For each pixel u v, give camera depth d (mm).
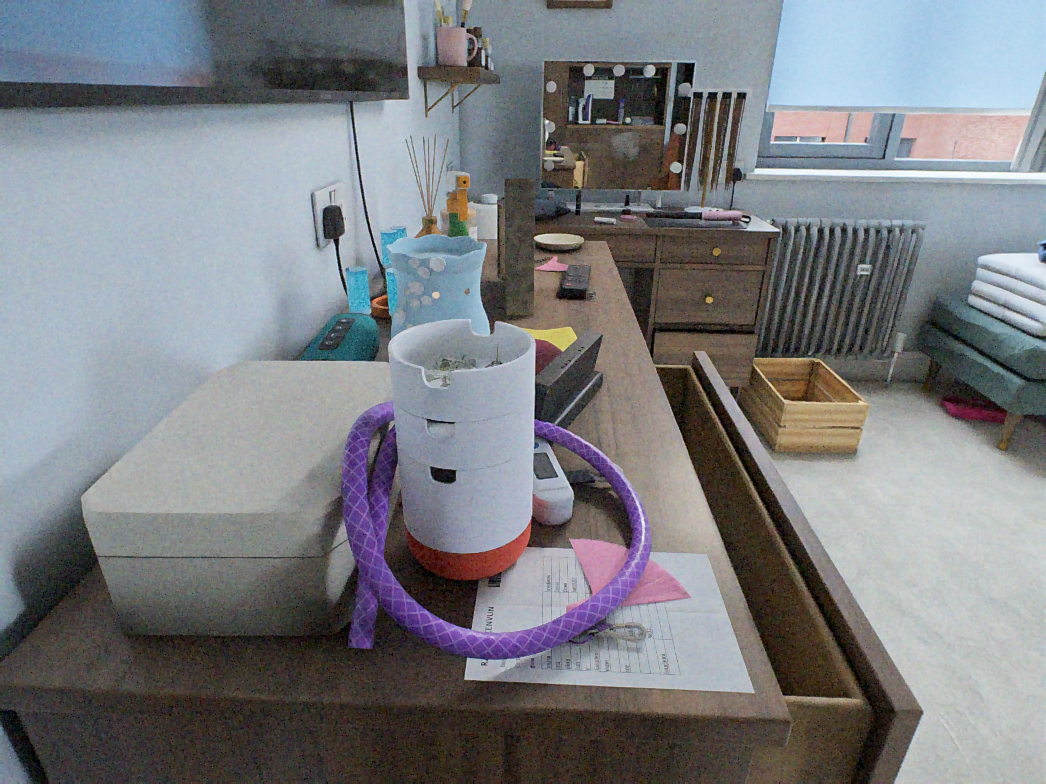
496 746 398
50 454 456
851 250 2553
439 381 443
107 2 423
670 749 392
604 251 1455
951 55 2348
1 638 418
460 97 2443
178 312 610
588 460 580
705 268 2199
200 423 471
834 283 2686
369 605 399
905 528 1861
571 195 2580
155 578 388
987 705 1318
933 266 2637
